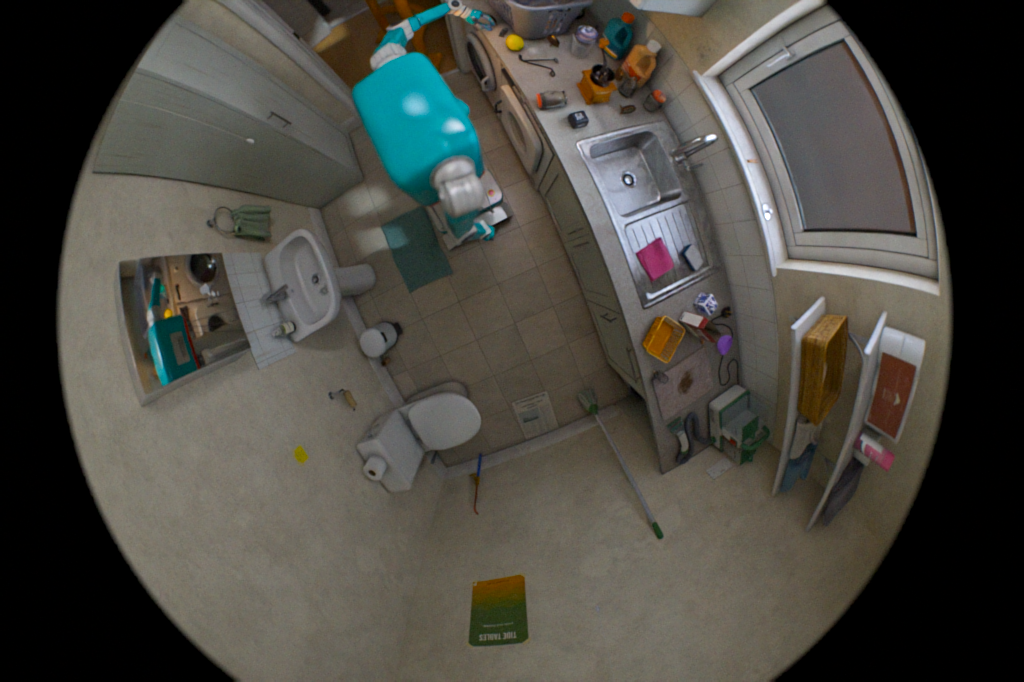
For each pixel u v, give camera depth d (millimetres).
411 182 613
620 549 971
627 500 1247
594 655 471
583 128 974
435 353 2082
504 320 2041
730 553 612
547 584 935
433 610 901
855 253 360
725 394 1153
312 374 1299
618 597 720
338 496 1053
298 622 368
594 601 750
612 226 1050
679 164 984
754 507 727
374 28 1519
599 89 835
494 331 2055
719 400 1145
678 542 838
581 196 1029
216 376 682
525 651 582
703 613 429
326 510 929
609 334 1646
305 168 1266
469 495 1836
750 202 744
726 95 615
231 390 739
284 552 578
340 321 1765
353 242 1926
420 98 542
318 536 791
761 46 301
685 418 1213
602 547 1031
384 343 1790
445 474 2182
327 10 1324
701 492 1019
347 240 1922
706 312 1044
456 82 1700
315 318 1289
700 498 990
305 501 848
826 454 511
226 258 871
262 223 1115
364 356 1902
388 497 1406
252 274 1044
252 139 749
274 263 1144
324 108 1333
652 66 733
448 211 655
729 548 638
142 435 238
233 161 766
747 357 1088
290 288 1206
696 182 1003
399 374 2112
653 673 269
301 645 277
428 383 2126
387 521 1269
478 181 634
